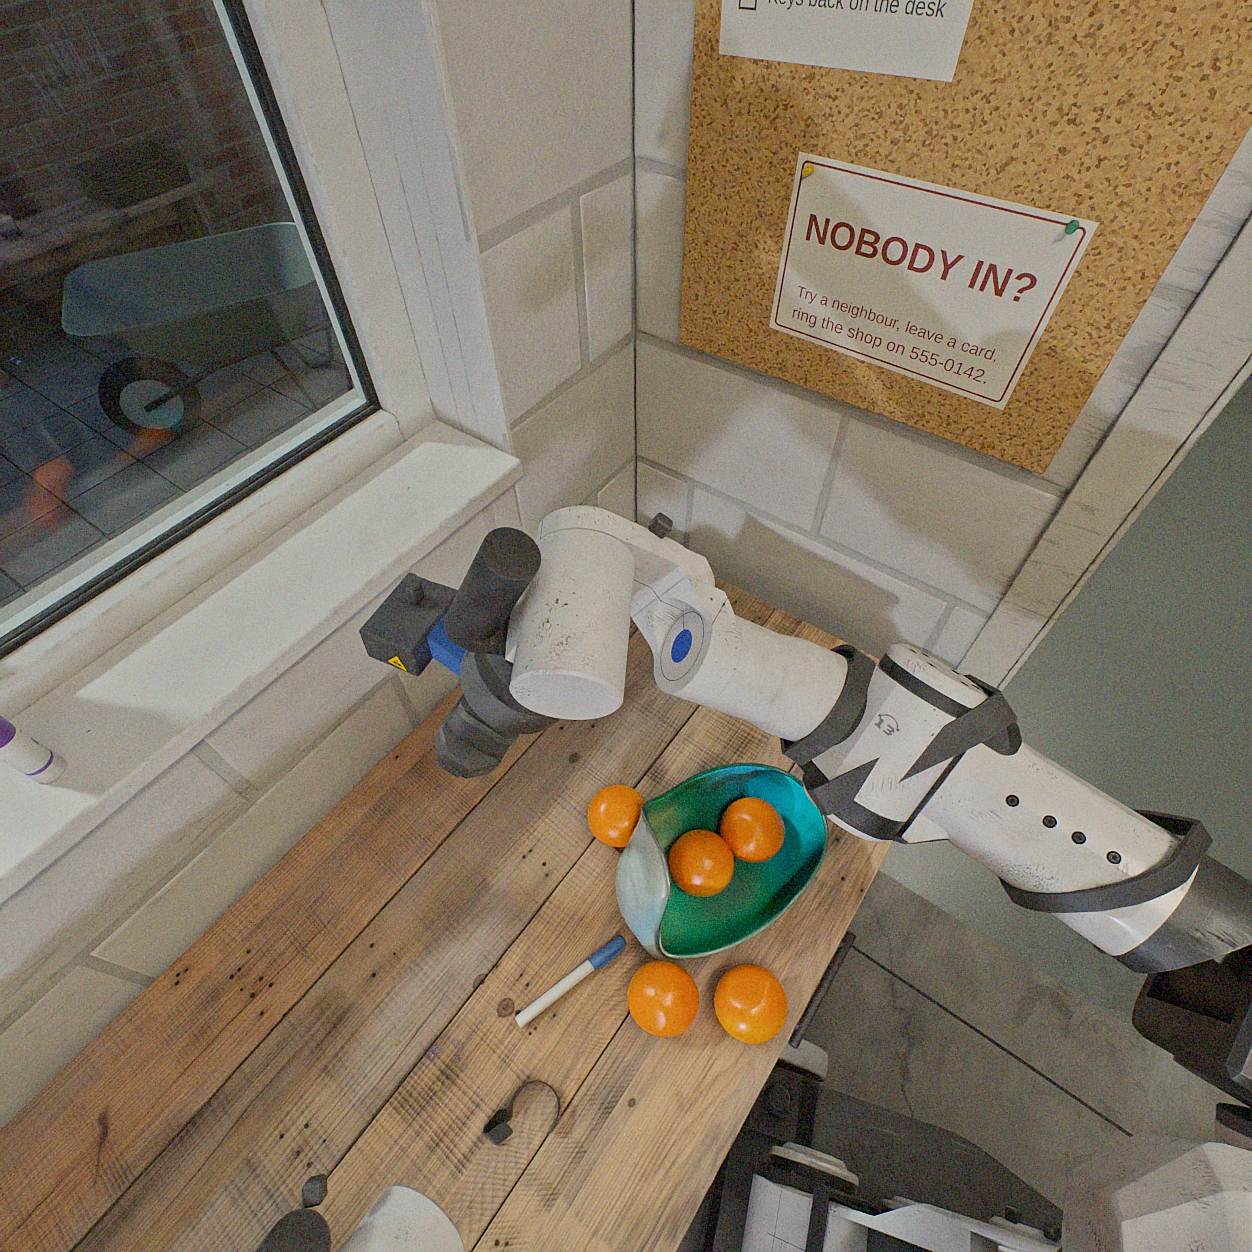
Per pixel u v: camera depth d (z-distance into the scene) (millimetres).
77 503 2579
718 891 720
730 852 729
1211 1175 357
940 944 1563
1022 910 1601
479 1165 627
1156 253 522
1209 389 560
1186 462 2524
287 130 589
